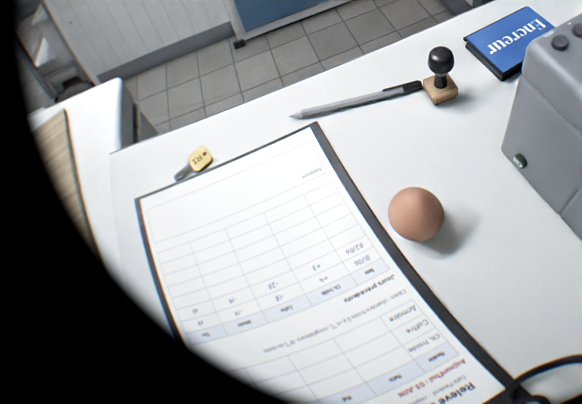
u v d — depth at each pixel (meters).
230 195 0.276
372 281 0.230
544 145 0.257
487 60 0.411
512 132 0.292
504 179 0.308
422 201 0.242
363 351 0.180
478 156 0.328
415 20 1.914
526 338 0.191
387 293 0.222
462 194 0.298
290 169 0.306
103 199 0.311
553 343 0.184
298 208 0.276
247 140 0.329
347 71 0.407
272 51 1.724
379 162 0.322
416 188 0.255
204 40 1.700
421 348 0.185
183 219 0.245
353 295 0.219
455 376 0.165
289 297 0.210
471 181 0.308
